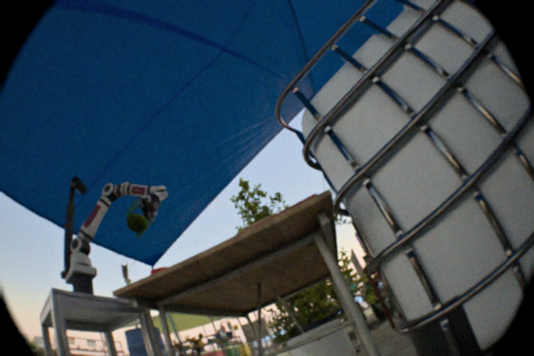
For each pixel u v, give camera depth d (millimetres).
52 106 1155
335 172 751
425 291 465
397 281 558
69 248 888
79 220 1909
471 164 440
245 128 2783
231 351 5756
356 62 686
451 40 468
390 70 622
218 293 917
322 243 680
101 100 1411
